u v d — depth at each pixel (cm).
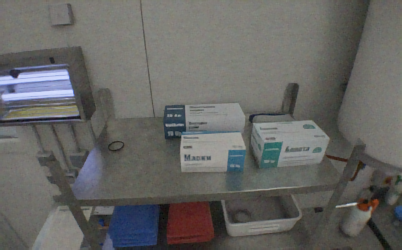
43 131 97.9
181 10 77.0
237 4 77.3
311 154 67.9
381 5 59.4
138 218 81.5
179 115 81.4
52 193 118.9
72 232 105.7
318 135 66.6
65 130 98.6
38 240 100.4
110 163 70.8
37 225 164.8
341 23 82.8
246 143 80.1
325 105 102.7
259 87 95.2
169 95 93.8
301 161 69.1
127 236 78.0
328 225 131.1
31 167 133.1
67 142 102.1
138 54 83.9
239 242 83.0
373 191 107.5
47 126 96.7
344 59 91.1
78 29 76.9
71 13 73.0
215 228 88.3
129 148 77.6
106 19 76.2
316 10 79.8
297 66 91.4
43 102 90.0
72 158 100.3
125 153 75.2
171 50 84.1
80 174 66.3
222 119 80.1
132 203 60.3
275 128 70.0
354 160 58.4
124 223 79.6
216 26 80.8
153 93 92.8
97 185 62.6
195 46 84.1
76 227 108.3
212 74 90.5
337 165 125.1
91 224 110.4
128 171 67.7
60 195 119.8
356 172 122.9
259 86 95.0
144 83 90.2
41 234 103.4
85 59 82.9
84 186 62.1
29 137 98.9
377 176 129.6
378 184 129.1
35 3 70.3
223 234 86.0
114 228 77.7
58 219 111.7
